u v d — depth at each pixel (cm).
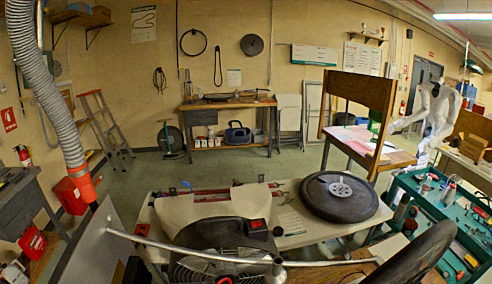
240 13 266.2
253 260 34.5
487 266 36.0
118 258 29.8
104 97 268.8
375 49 328.6
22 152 100.1
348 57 325.9
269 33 287.2
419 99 352.4
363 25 293.9
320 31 299.3
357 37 314.2
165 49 265.2
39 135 131.1
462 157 145.2
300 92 337.4
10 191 59.4
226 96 274.1
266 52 299.0
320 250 148.1
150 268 124.3
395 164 120.1
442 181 100.3
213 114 264.5
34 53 13.5
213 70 294.4
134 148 314.2
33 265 71.7
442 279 52.5
